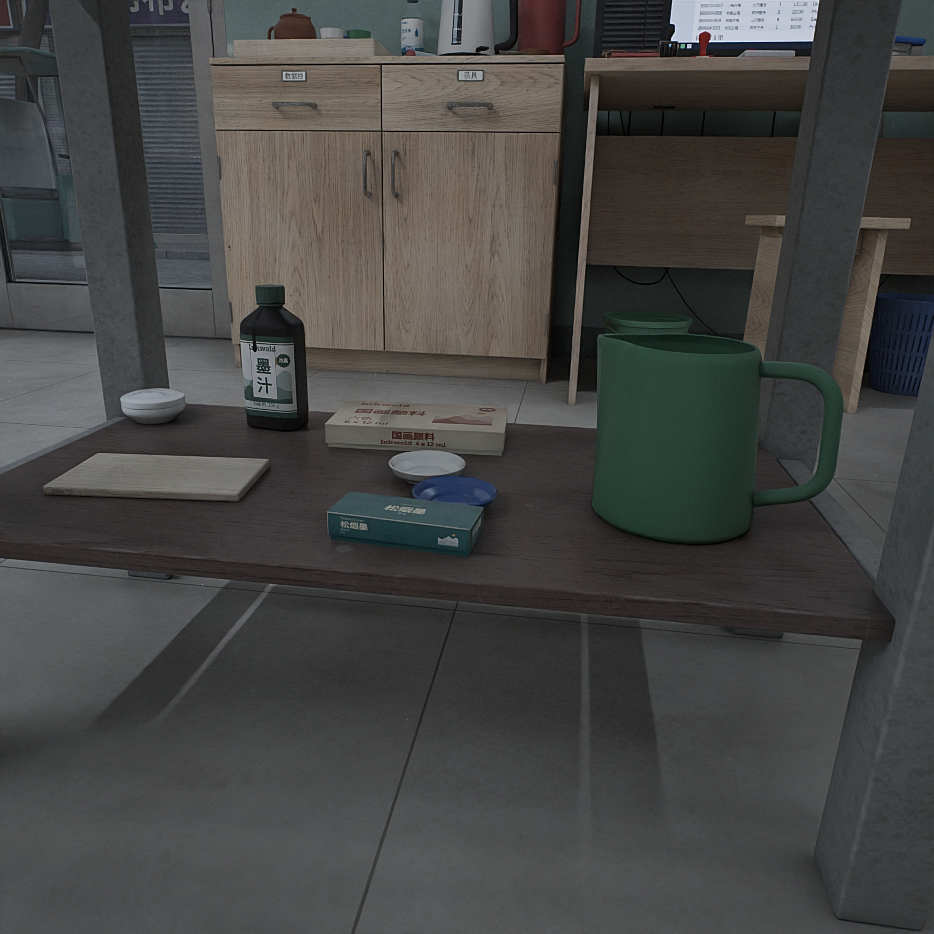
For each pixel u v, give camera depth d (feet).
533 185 6.182
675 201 7.072
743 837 1.861
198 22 7.550
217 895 1.674
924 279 7.282
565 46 6.750
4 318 8.939
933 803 1.515
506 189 6.224
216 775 2.026
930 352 1.393
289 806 1.927
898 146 6.651
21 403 5.718
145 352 2.795
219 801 1.938
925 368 1.409
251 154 6.449
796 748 2.178
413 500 1.808
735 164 6.895
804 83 5.407
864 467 4.666
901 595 1.441
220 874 1.726
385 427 2.392
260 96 6.285
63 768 2.039
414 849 1.805
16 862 1.746
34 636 2.656
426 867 1.757
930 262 6.909
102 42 2.433
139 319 2.742
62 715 2.250
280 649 2.610
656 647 2.672
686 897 1.694
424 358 6.959
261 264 6.745
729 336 7.709
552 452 2.432
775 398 2.468
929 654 1.415
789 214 2.400
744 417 1.716
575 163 7.425
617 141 6.983
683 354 1.671
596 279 7.749
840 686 2.472
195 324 8.594
